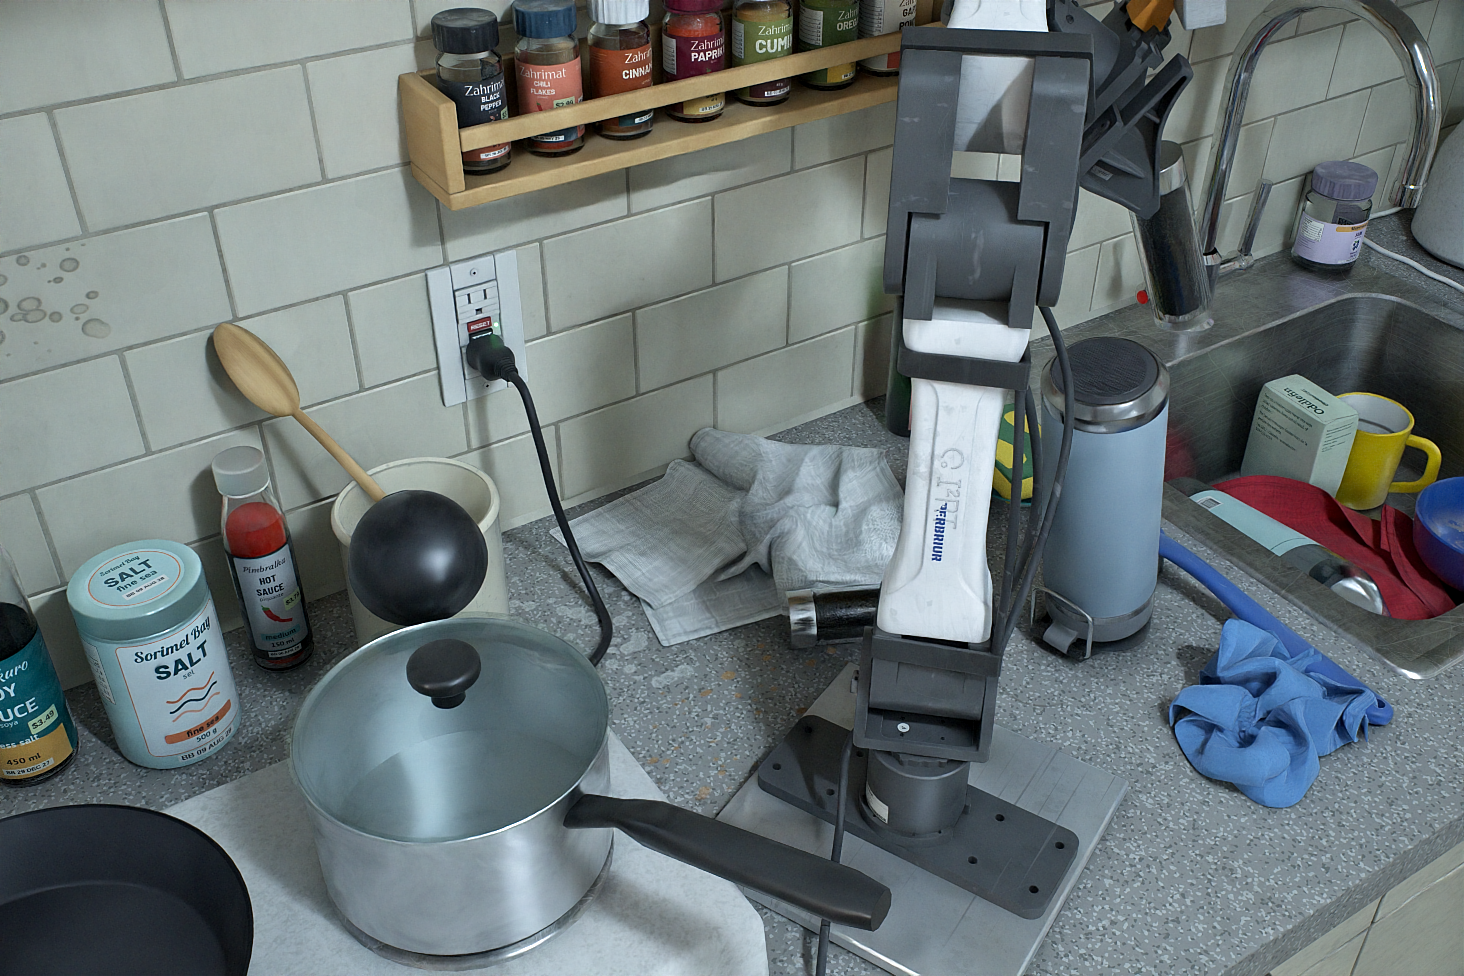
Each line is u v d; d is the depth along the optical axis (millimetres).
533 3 935
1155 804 941
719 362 1225
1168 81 906
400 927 734
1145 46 908
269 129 913
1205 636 1075
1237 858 905
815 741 957
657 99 979
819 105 1059
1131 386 895
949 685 837
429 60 948
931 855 880
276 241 953
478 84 916
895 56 1092
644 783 856
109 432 956
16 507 947
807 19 1053
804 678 1038
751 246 1180
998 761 956
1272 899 880
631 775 862
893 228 722
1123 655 1058
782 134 1140
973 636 822
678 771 965
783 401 1291
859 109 1082
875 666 839
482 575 844
